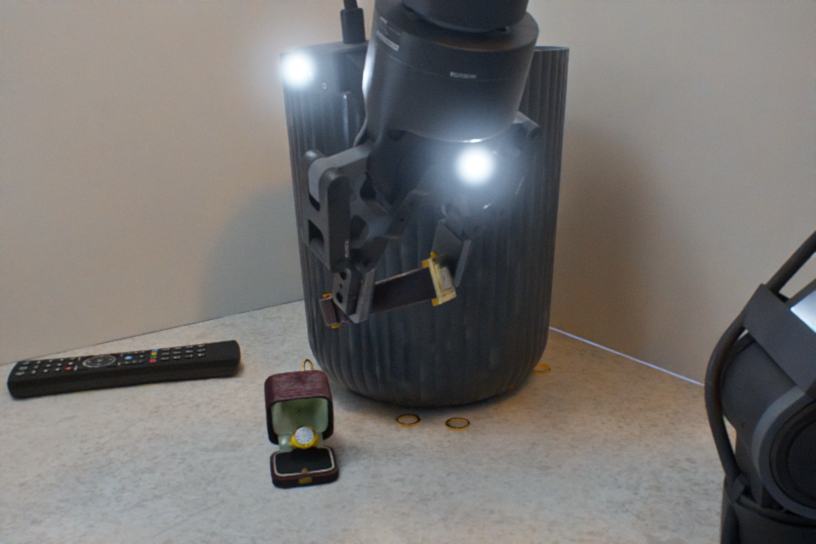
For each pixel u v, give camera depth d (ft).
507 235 2.327
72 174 3.018
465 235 1.591
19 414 2.618
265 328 3.302
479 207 1.507
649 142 2.671
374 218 1.413
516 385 2.707
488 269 2.327
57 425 2.535
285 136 3.440
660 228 2.695
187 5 3.117
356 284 1.483
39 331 3.066
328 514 2.023
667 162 2.628
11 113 2.869
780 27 2.249
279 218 3.500
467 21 1.186
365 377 2.450
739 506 1.344
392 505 2.052
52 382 2.723
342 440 2.384
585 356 2.922
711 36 2.424
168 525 2.000
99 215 3.099
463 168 1.404
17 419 2.584
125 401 2.686
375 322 2.374
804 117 2.238
